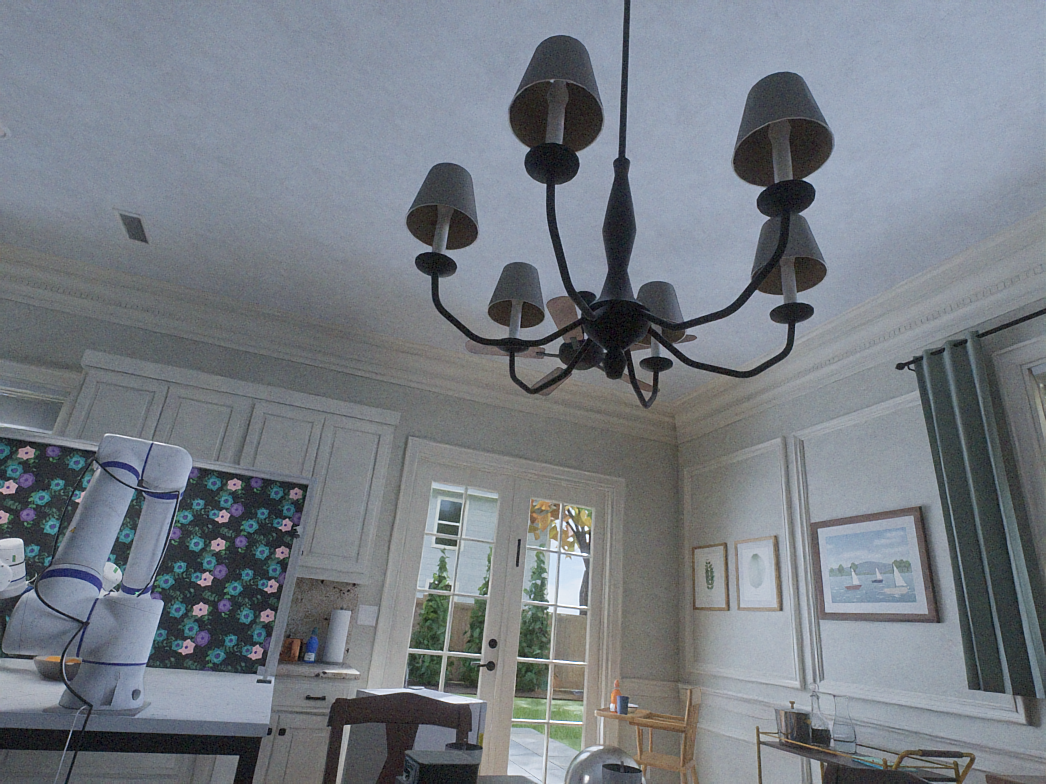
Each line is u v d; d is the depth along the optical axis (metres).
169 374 3.485
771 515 3.878
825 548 3.414
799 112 0.729
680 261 3.018
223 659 2.786
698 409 4.727
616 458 4.790
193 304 3.890
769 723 3.538
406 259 3.229
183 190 2.854
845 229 2.681
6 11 2.040
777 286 1.089
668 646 4.434
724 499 4.343
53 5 2.003
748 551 3.982
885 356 3.313
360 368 4.242
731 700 3.844
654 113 2.188
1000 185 2.357
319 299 3.735
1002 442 2.668
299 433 3.642
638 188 2.559
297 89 2.235
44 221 3.207
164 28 2.046
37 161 2.754
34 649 1.589
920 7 1.750
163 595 2.782
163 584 2.797
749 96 0.806
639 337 0.946
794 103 0.741
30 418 3.468
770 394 4.088
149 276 3.660
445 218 0.990
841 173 2.375
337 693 3.031
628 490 4.736
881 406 3.261
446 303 3.635
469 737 2.873
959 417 2.752
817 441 3.652
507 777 0.976
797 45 1.894
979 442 2.686
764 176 0.839
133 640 1.677
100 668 1.623
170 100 2.341
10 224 3.264
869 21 1.802
